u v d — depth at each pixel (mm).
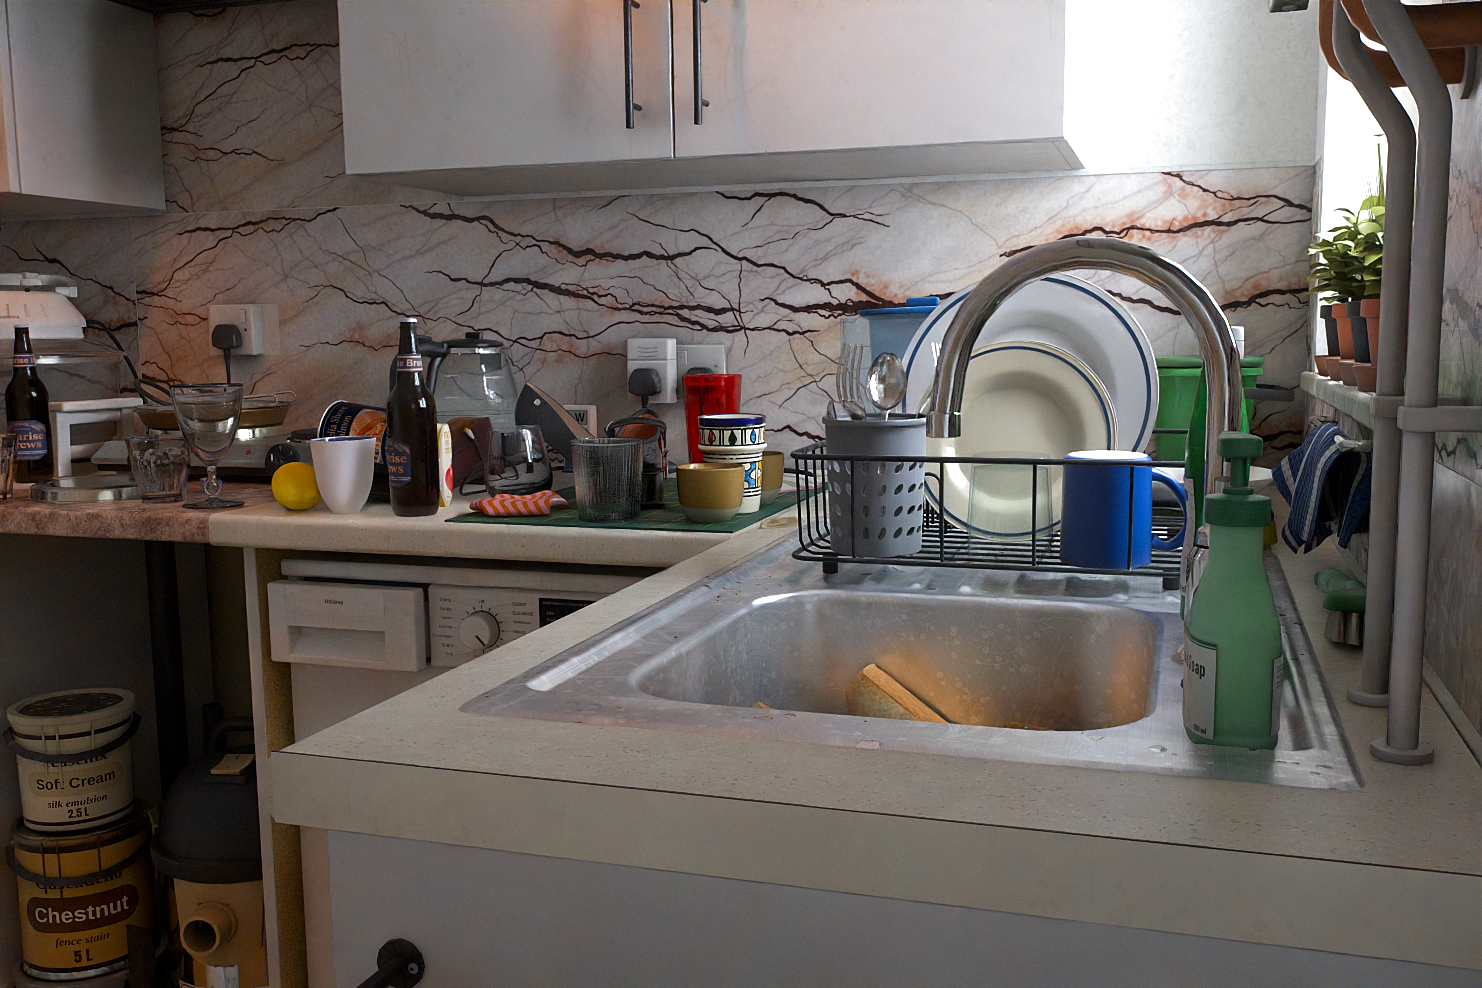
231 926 1885
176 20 2316
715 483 1508
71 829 1952
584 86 1754
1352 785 648
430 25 1810
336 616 1669
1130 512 1123
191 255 2367
